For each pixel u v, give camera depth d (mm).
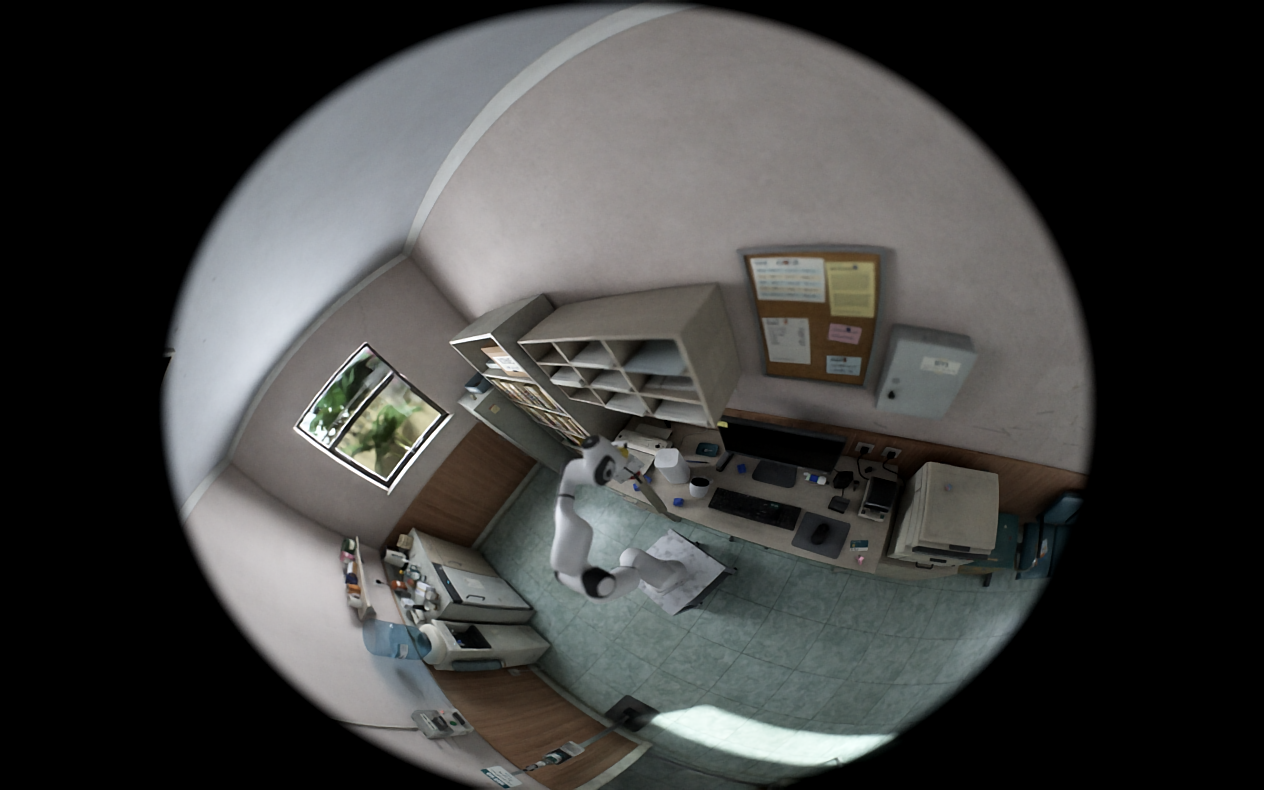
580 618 1565
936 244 259
